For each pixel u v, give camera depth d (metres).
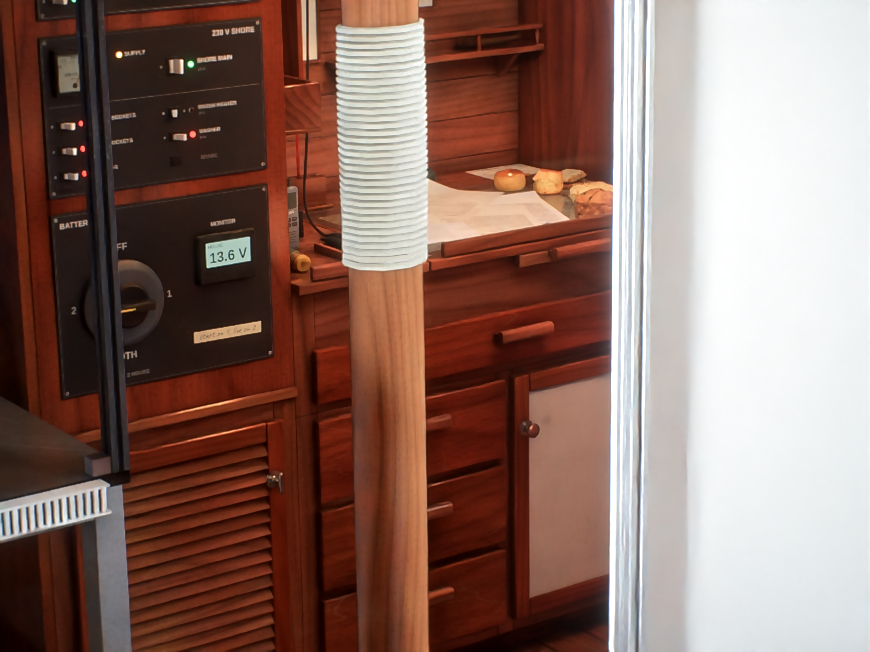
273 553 3.664
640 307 1.643
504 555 3.992
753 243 1.725
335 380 3.664
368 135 2.435
